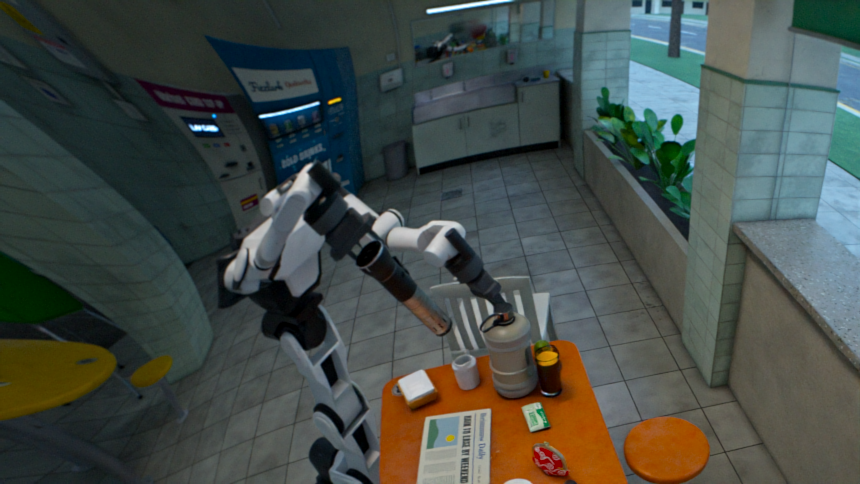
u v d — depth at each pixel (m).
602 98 3.718
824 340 1.840
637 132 3.001
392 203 4.293
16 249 1.994
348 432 1.719
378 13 3.300
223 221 4.041
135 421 2.464
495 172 4.672
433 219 3.987
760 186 1.975
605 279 3.382
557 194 4.271
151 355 2.490
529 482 1.312
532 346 1.738
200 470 2.245
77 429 2.385
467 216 3.998
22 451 2.238
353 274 3.447
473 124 4.533
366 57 3.546
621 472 1.428
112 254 2.062
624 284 3.351
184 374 2.746
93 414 2.486
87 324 3.232
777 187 2.000
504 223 3.896
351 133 3.850
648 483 2.368
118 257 2.076
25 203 1.901
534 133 4.880
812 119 1.785
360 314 3.109
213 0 3.033
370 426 1.805
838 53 1.550
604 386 2.739
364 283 3.355
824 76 1.637
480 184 4.468
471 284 1.397
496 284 1.413
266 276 0.892
